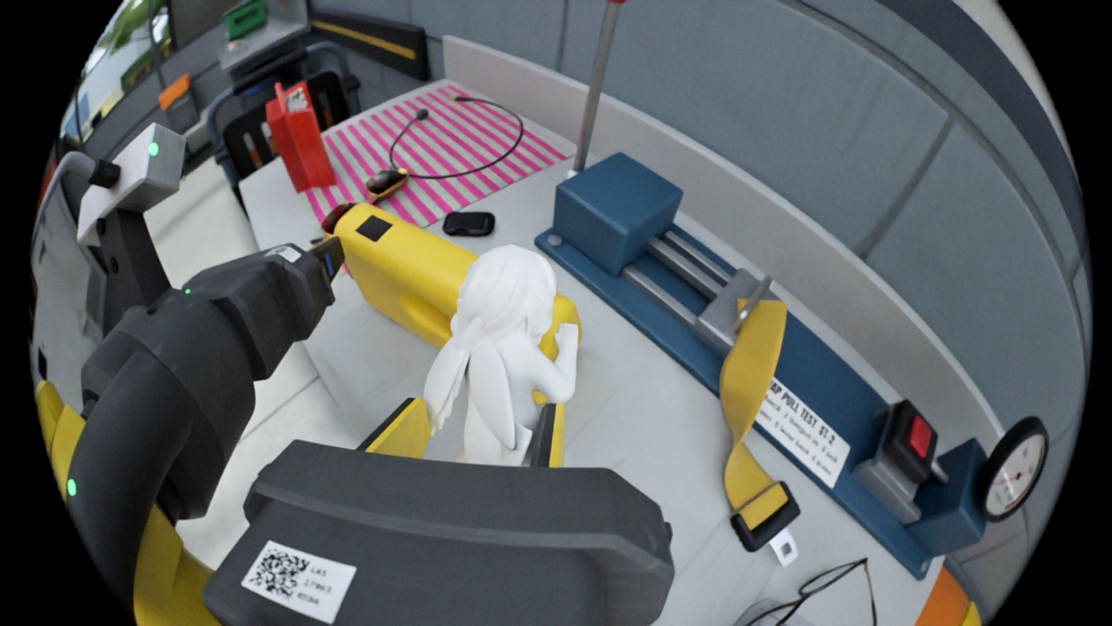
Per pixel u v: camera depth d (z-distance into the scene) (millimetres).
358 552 61
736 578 239
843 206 316
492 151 502
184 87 1339
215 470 104
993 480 138
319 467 82
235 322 145
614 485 84
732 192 390
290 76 1843
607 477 85
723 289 347
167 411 69
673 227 427
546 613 52
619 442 303
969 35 98
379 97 977
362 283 308
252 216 419
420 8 590
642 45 373
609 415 315
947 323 265
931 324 284
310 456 86
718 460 296
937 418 294
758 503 262
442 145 507
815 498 275
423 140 513
